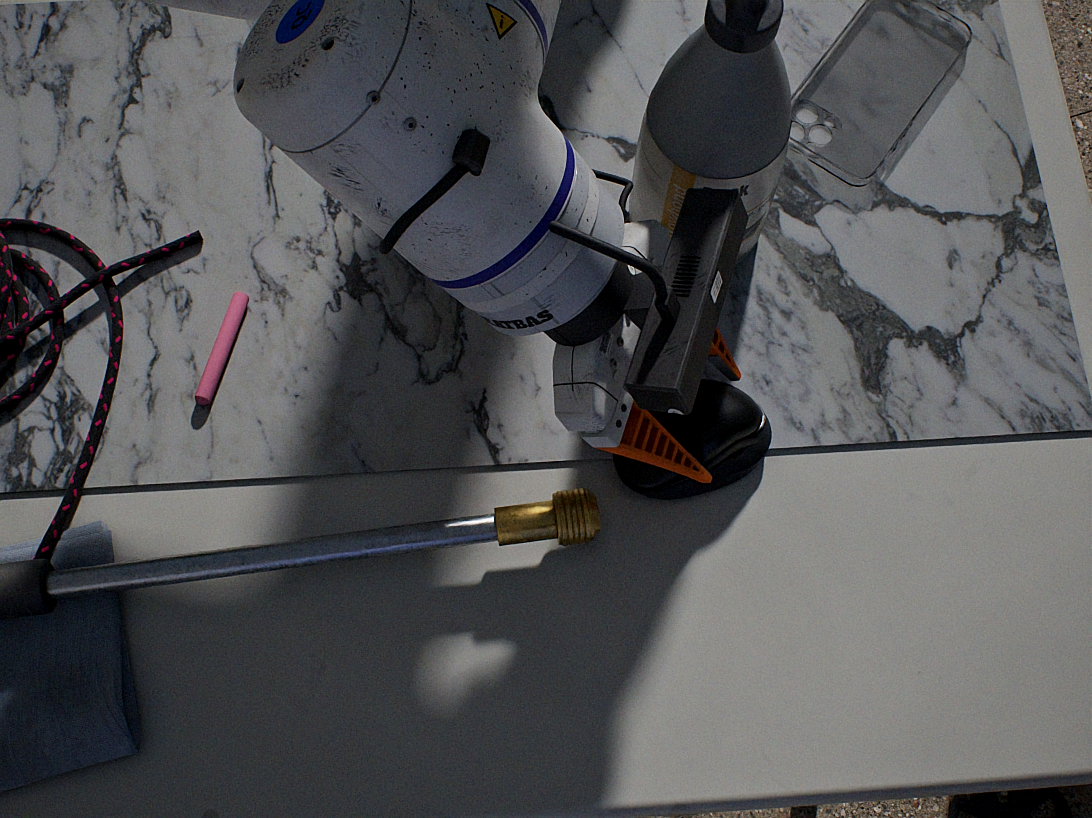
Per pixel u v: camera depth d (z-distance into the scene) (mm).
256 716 754
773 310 850
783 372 834
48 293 841
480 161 566
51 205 872
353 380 829
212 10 675
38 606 744
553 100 907
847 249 867
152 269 855
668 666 768
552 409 823
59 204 872
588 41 925
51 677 750
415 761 746
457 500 803
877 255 866
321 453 811
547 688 762
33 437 812
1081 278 865
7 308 836
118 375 828
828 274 860
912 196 883
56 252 859
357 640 771
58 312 832
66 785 739
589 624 776
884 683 766
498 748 750
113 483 802
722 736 754
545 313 644
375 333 841
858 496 808
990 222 876
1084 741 755
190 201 874
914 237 871
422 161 564
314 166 570
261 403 822
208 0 663
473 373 831
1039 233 874
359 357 834
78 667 755
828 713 759
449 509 801
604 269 644
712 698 761
